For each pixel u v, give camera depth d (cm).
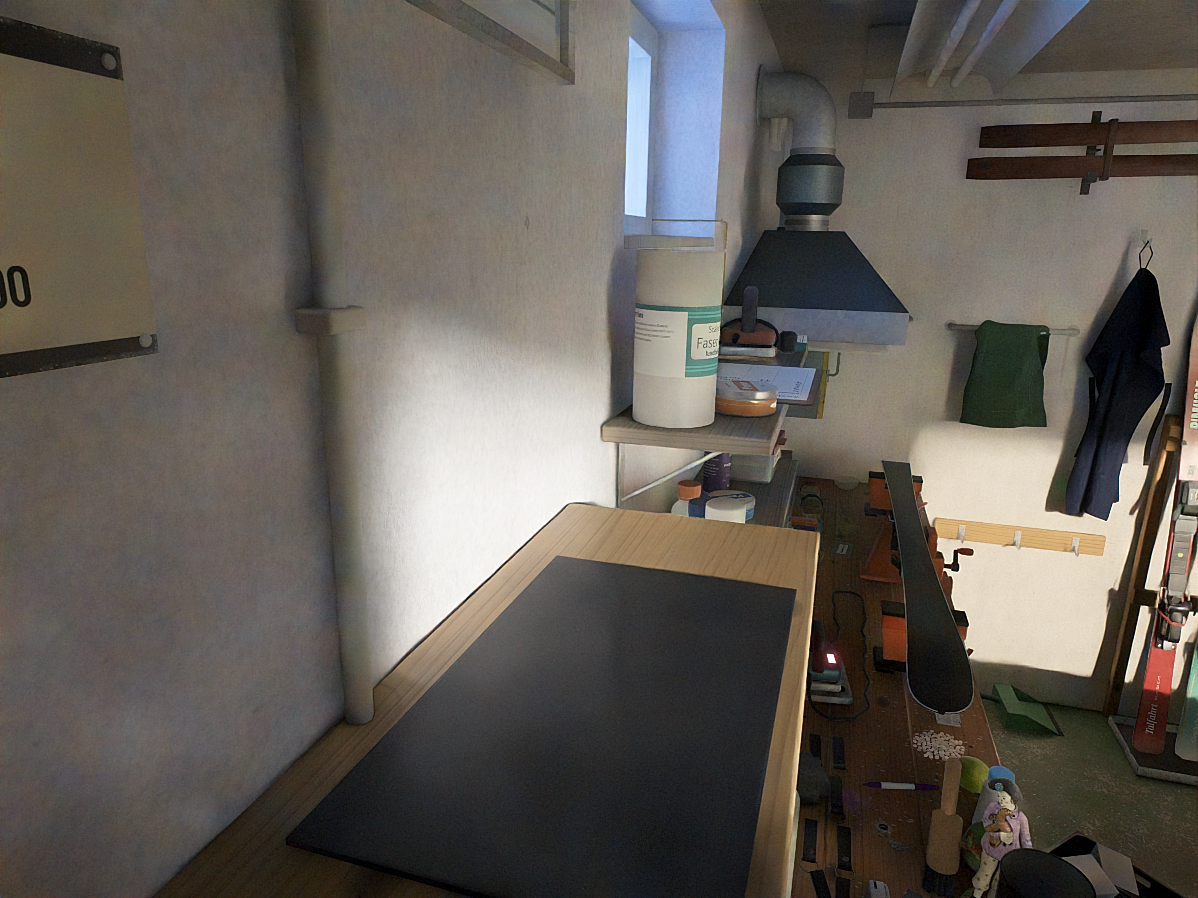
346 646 44.1
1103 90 265.0
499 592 62.6
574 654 52.8
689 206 160.1
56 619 28.4
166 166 31.1
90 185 27.7
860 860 123.7
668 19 144.6
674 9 138.2
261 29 35.2
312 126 36.9
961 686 147.7
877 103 284.8
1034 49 175.7
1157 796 268.1
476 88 55.4
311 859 35.6
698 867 35.1
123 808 32.0
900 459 315.1
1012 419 287.5
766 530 77.1
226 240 34.4
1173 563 280.2
